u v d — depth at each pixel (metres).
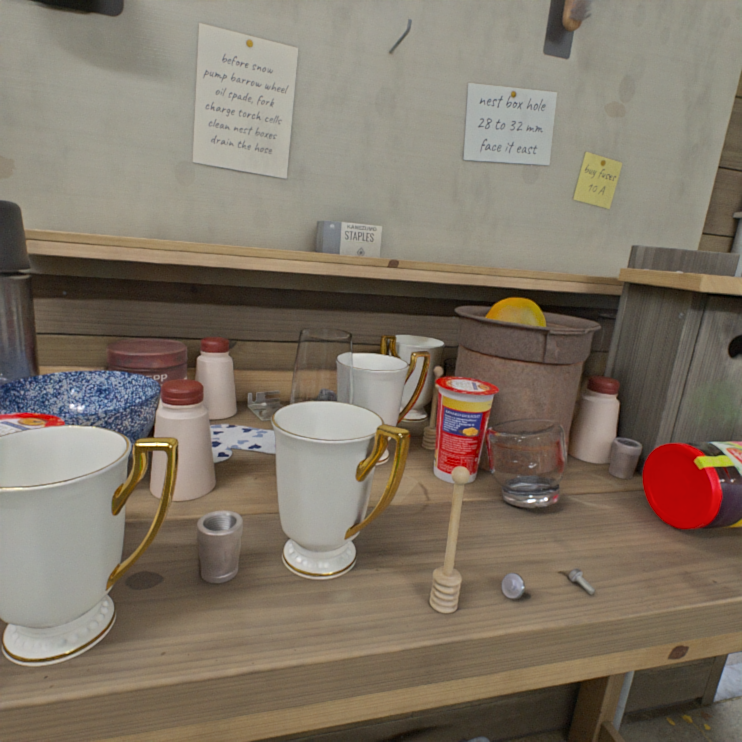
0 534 0.247
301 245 0.711
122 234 0.648
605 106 0.775
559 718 1.179
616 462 0.598
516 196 0.777
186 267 0.679
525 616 0.352
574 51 0.740
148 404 0.469
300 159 0.680
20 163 0.600
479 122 0.729
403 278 0.669
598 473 0.607
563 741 1.185
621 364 0.674
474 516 0.481
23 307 0.489
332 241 0.661
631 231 0.848
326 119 0.676
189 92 0.626
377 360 0.609
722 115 0.834
